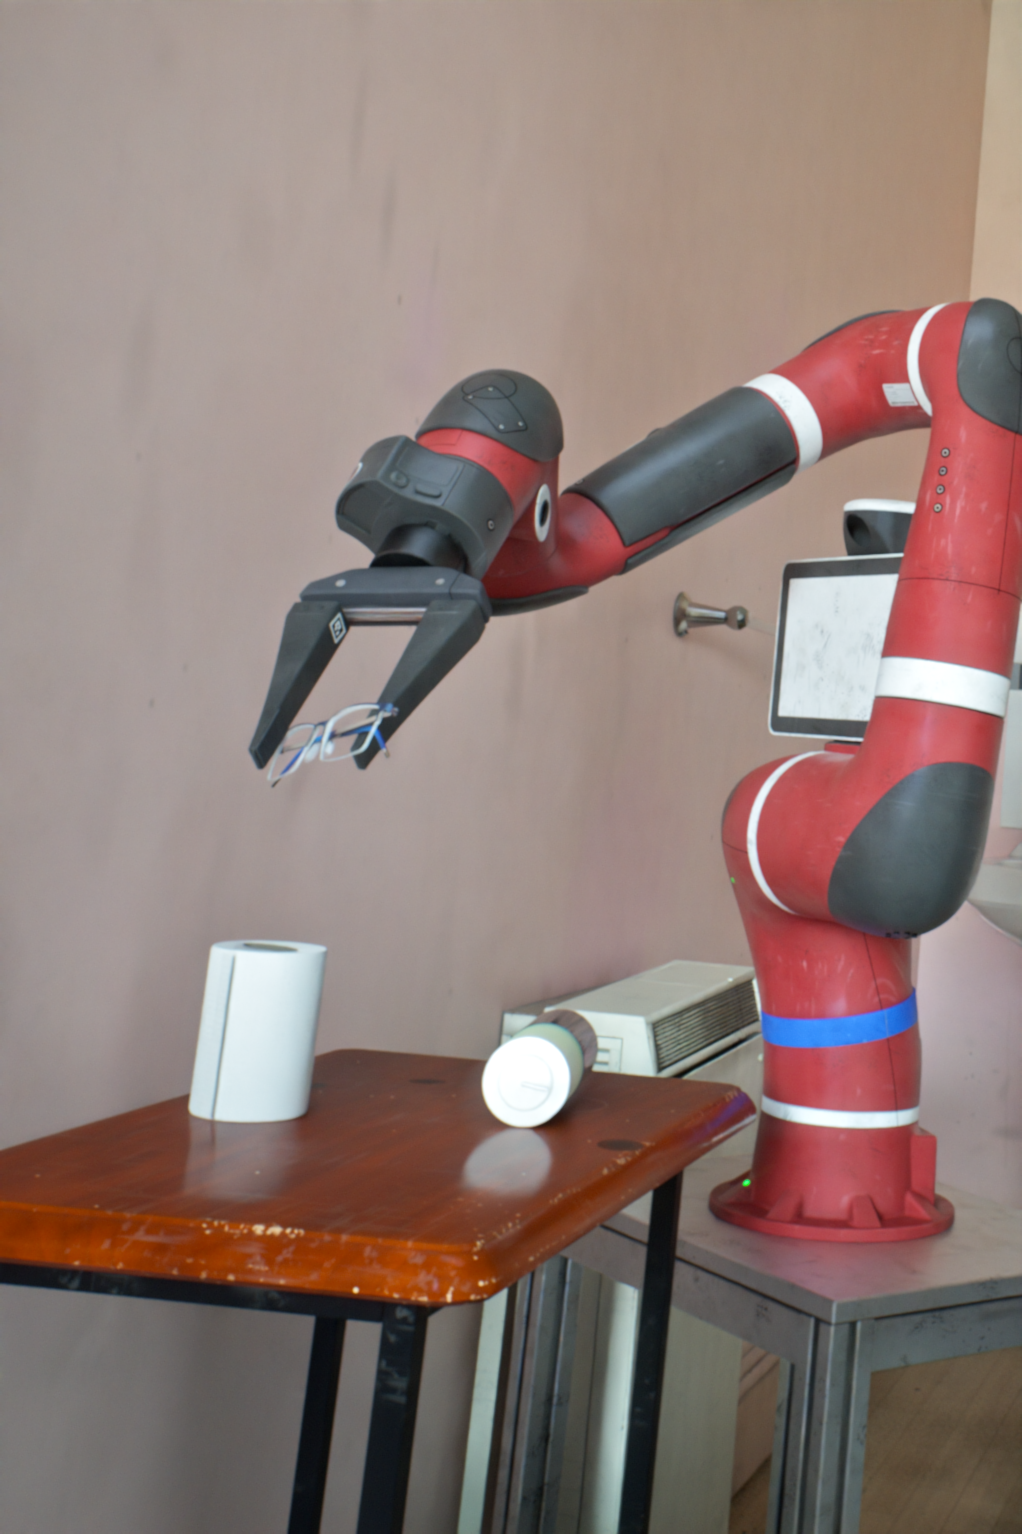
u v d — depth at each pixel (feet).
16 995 4.153
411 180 5.594
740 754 8.753
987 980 12.427
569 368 6.720
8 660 4.068
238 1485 5.098
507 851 6.429
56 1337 4.354
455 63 5.823
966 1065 12.379
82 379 4.247
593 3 6.786
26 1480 4.291
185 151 4.564
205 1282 3.547
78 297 4.223
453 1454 6.303
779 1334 4.949
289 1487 5.342
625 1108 4.749
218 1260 3.448
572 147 6.664
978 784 5.104
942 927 12.526
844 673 5.862
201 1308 4.883
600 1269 5.571
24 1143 4.010
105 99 4.283
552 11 6.465
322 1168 3.939
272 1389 5.226
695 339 7.925
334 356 5.231
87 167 4.235
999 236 13.098
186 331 4.596
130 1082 4.546
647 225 7.361
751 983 7.565
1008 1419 10.318
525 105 6.295
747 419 5.394
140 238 4.417
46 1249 3.492
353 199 5.291
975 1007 12.418
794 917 5.522
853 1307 4.836
